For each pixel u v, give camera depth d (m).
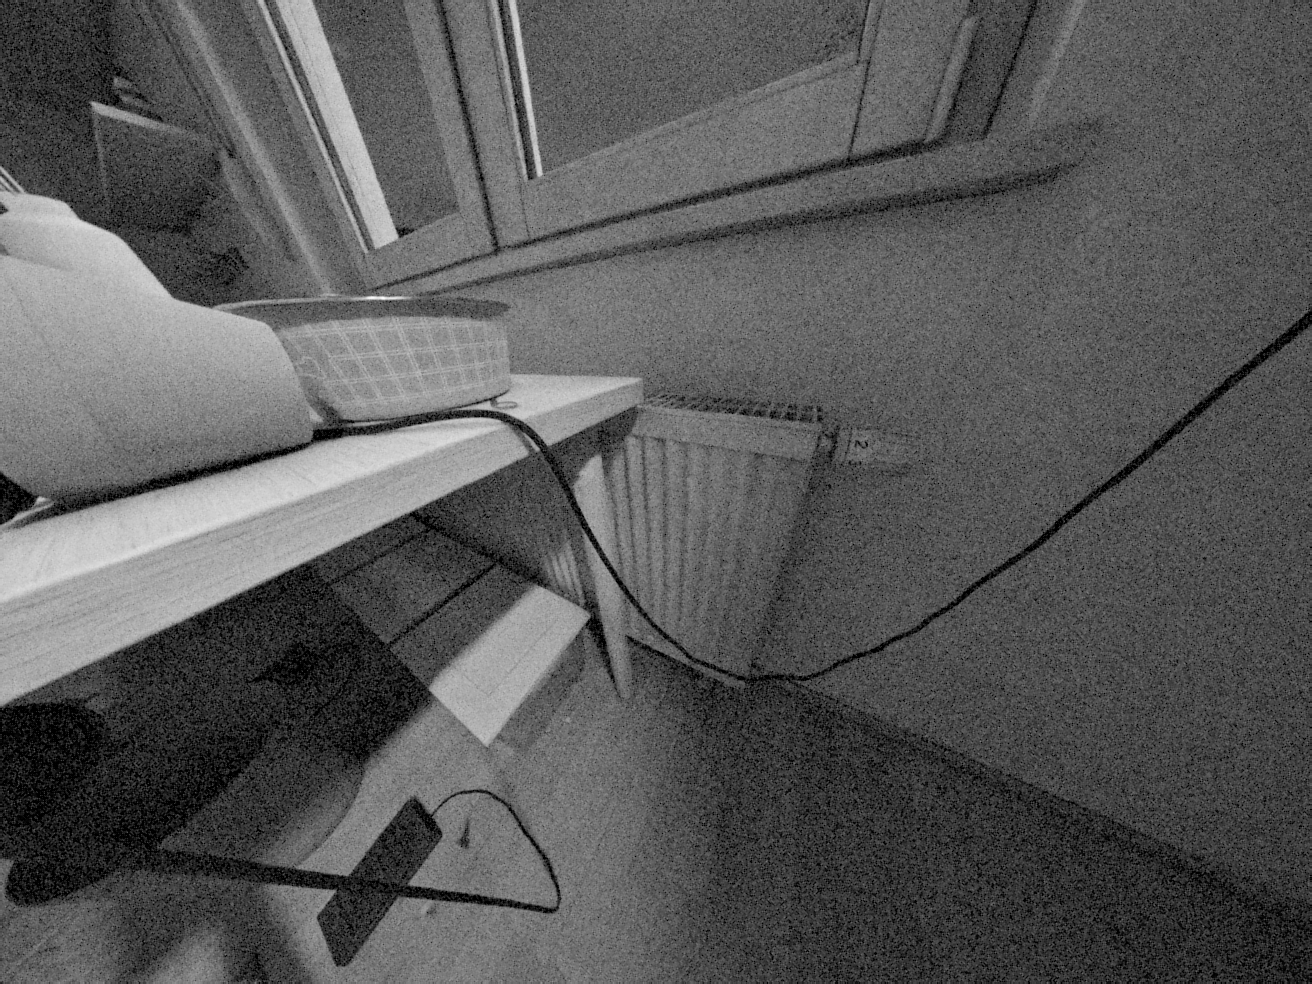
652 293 0.405
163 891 0.343
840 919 0.403
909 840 0.465
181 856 0.090
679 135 0.377
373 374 0.186
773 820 0.496
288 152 0.746
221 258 1.129
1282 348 0.198
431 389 0.209
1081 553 0.310
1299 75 0.157
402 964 0.383
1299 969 0.341
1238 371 0.193
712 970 0.373
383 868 0.435
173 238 1.299
